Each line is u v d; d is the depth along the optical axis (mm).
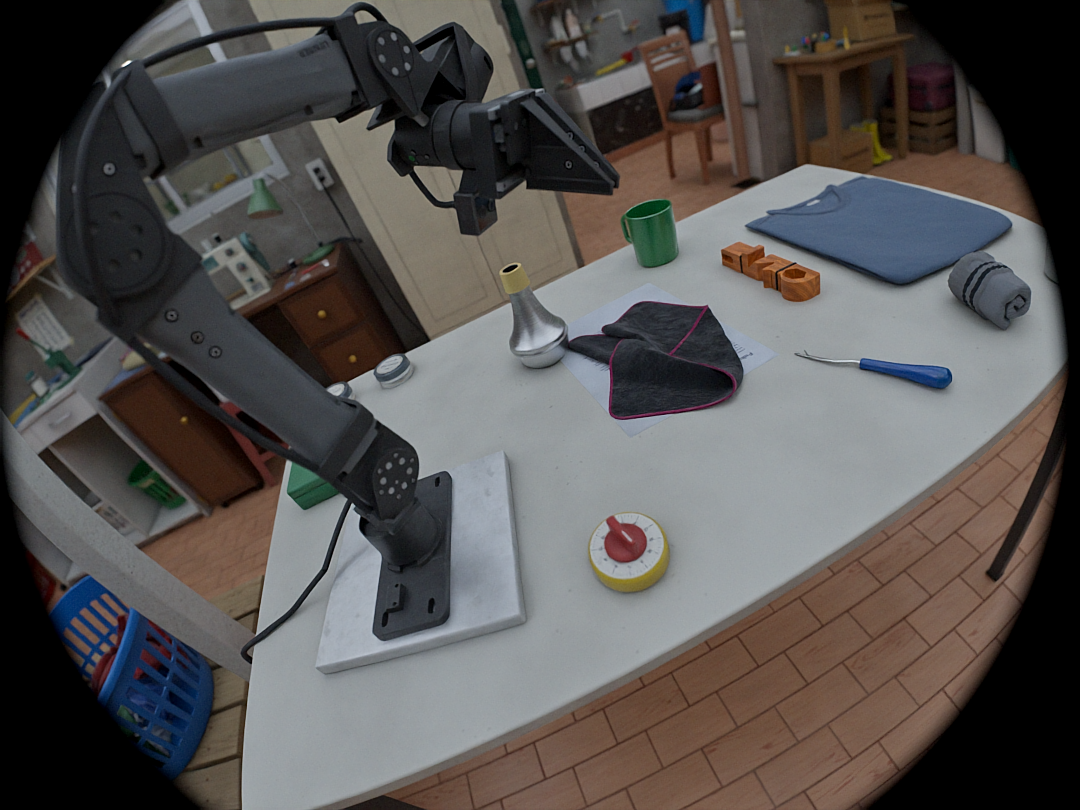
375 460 392
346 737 363
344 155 1669
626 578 372
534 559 444
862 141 2412
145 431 1786
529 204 1973
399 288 2389
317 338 1840
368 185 1747
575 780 877
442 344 876
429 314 2078
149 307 250
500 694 355
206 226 1966
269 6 1353
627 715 945
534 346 661
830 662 878
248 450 2007
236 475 2017
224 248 1747
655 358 577
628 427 537
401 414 733
